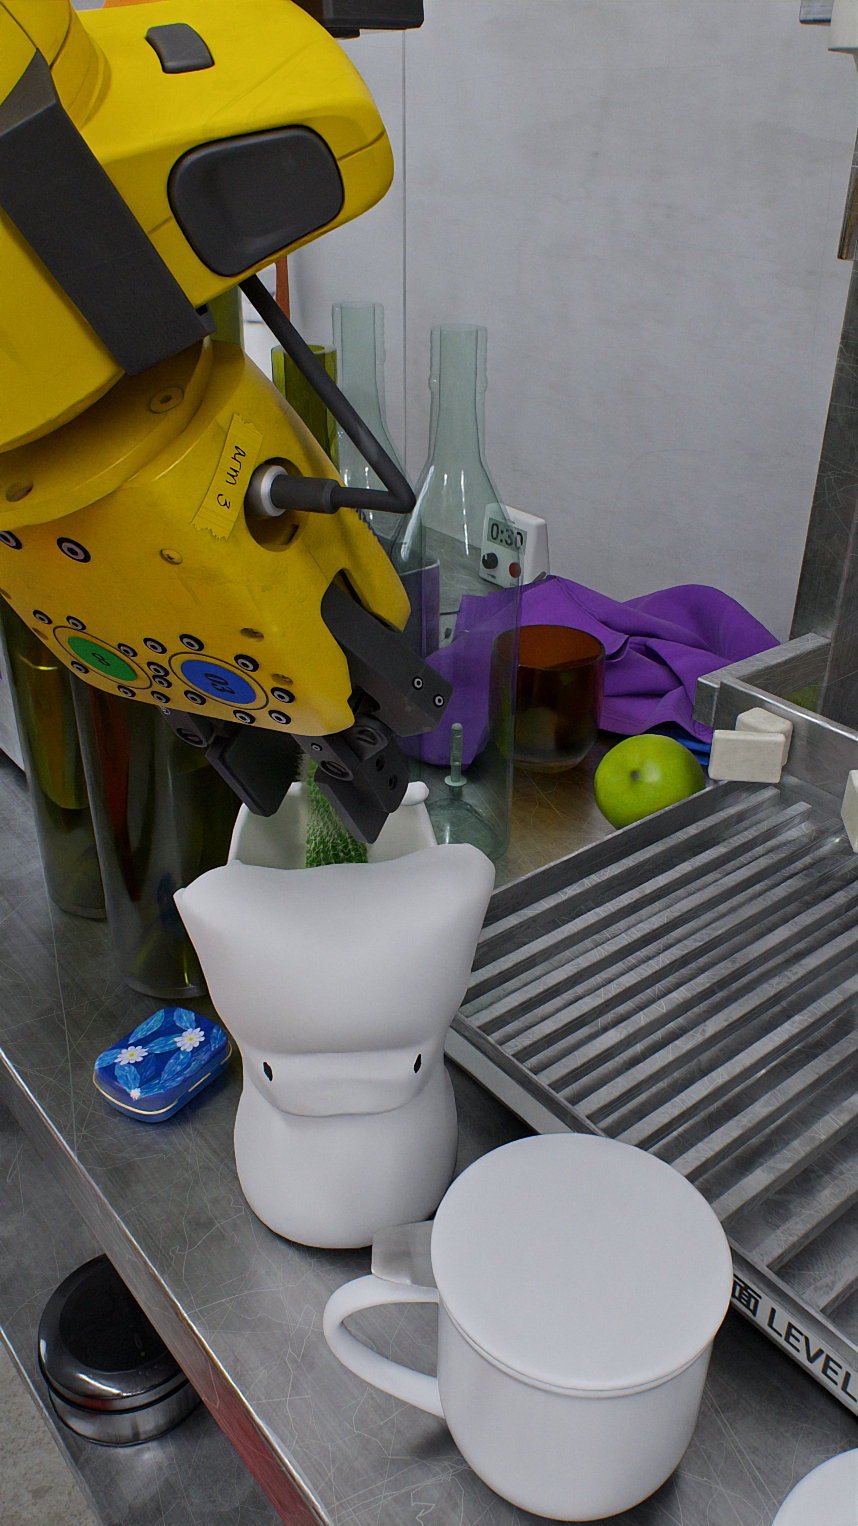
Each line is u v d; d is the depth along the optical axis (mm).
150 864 730
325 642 294
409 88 1176
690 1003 580
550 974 590
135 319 218
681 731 864
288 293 1400
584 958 601
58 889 706
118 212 203
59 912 687
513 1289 365
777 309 934
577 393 1126
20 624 1006
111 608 292
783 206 903
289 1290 474
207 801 794
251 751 389
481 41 1085
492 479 1258
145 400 255
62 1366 1081
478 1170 406
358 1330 459
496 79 1085
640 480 1098
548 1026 558
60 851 741
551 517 1206
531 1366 345
